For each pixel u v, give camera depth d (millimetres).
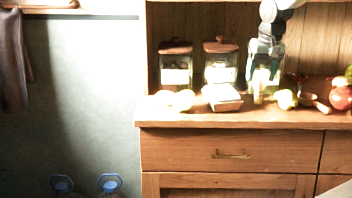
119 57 1584
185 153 1307
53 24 1534
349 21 1493
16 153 1781
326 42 1528
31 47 1574
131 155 1774
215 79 1385
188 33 1523
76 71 1612
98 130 1724
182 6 1480
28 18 1526
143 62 1343
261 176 1339
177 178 1349
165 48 1352
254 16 1491
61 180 1838
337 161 1309
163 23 1508
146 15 1295
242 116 1261
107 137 1738
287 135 1272
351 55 1547
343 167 1318
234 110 1297
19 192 1870
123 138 1739
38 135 1740
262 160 1313
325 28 1505
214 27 1511
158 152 1307
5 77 1507
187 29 1516
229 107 1277
